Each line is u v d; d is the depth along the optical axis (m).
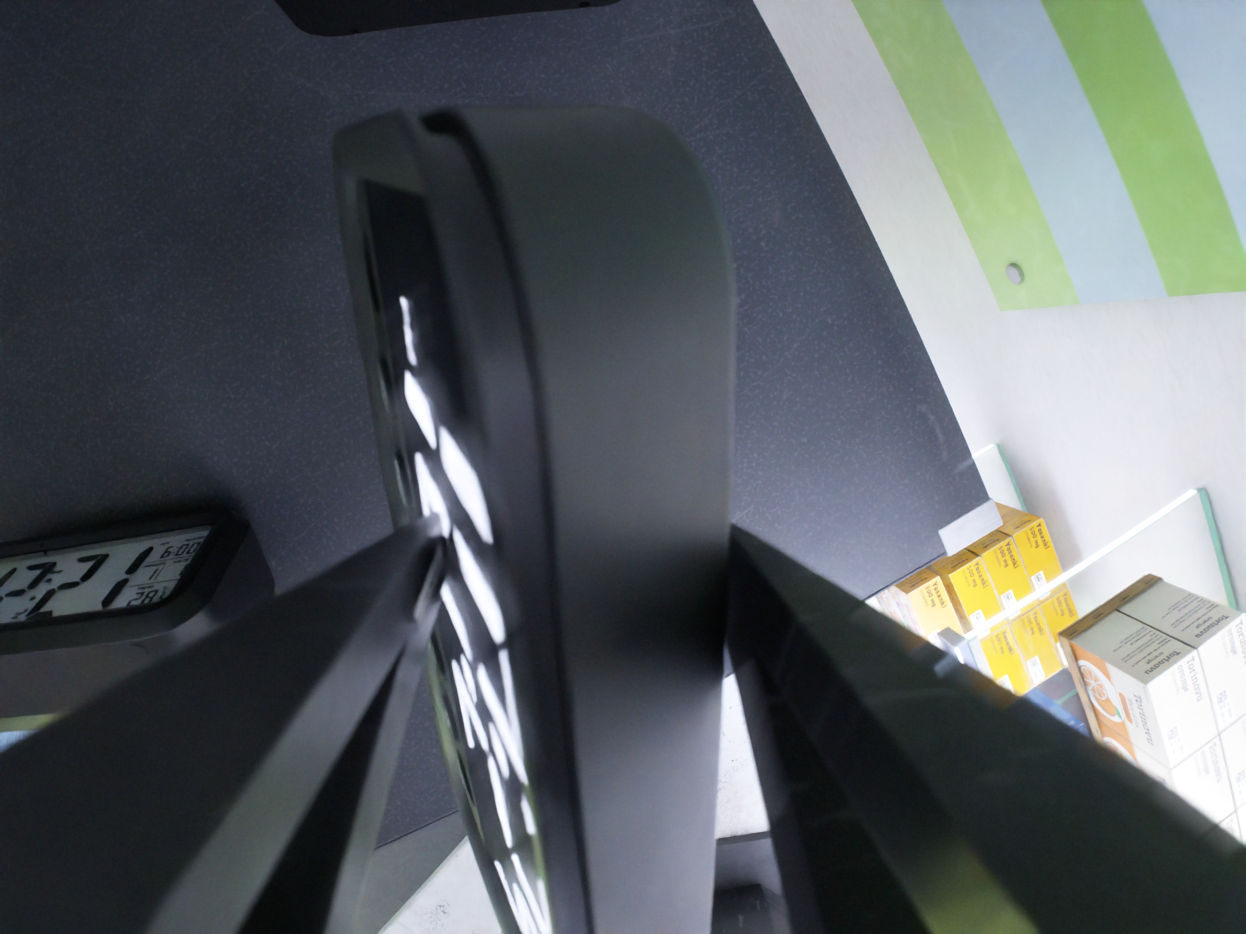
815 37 0.741
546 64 0.273
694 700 0.080
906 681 0.059
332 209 0.275
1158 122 0.378
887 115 0.697
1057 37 0.417
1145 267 0.450
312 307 0.279
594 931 0.068
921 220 0.744
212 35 0.263
